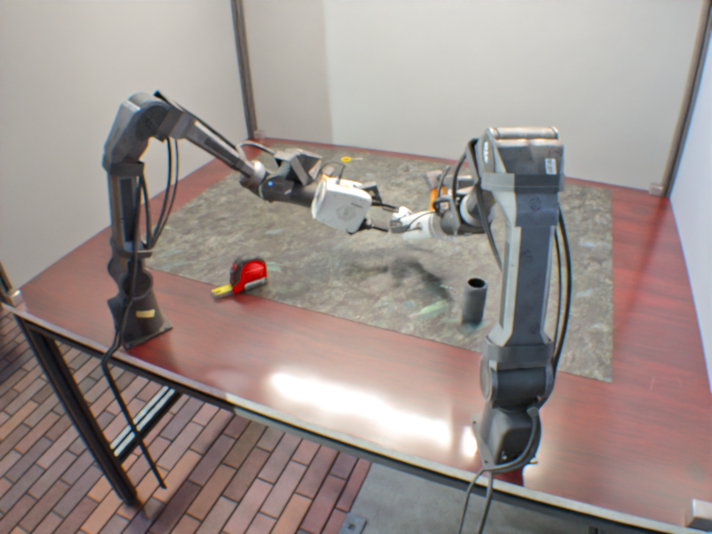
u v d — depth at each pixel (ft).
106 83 3.832
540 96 4.448
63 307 3.249
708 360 2.607
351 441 2.395
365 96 5.134
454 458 2.240
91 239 4.016
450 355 2.799
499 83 4.535
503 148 1.793
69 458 5.296
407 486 5.032
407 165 5.024
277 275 3.491
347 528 4.644
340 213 3.419
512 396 2.048
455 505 4.825
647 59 3.896
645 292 3.204
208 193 4.640
